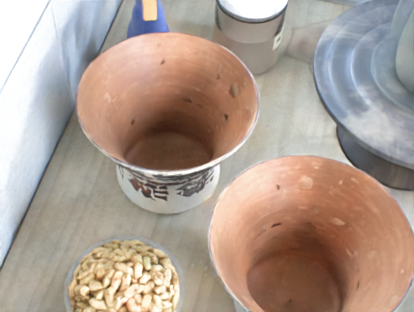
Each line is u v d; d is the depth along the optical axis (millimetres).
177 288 685
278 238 702
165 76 759
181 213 781
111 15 942
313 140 846
